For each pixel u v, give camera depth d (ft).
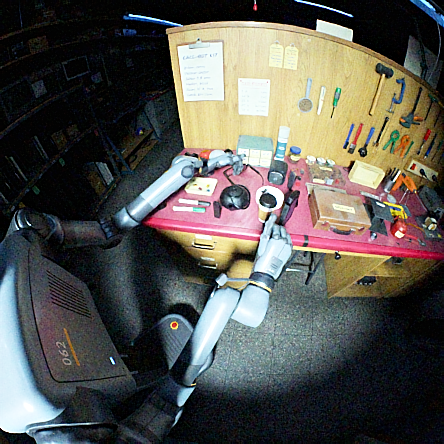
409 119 1.641
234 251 2.661
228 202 2.111
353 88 1.791
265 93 2.301
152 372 2.098
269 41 1.621
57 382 0.300
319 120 2.428
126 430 0.402
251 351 3.469
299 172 2.800
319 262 3.549
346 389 2.512
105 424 0.313
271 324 3.823
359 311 3.692
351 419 1.925
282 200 2.233
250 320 1.152
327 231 2.051
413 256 1.741
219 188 2.588
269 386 2.921
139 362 2.028
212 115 2.785
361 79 1.618
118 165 8.170
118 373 0.671
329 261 4.371
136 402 2.656
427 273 2.218
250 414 2.534
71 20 2.119
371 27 4.876
